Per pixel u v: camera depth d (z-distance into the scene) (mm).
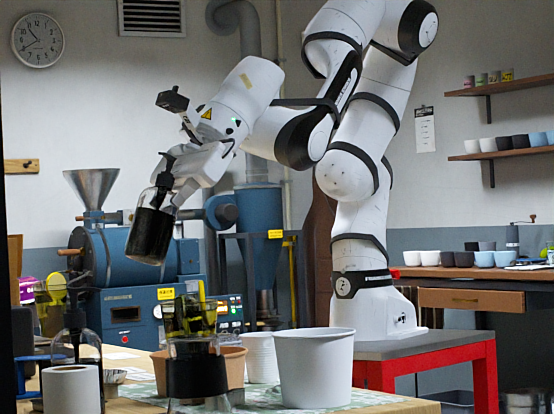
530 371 5261
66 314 1657
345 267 2493
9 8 5514
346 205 2557
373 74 2461
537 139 4974
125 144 5778
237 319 5519
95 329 5231
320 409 1664
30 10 5563
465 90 5271
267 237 5707
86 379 1554
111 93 5749
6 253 1108
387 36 2372
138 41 5822
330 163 2424
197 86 5970
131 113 5797
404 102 2487
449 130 5670
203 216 5677
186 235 5924
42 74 5585
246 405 1732
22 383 1942
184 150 2102
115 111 5757
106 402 1743
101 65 5727
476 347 2501
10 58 5512
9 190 5498
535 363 5231
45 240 5576
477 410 2544
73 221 5644
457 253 4861
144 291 5267
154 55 5861
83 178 5244
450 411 4954
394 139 6047
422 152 5851
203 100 5984
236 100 2095
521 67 5224
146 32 5819
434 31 2370
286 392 1689
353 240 2484
